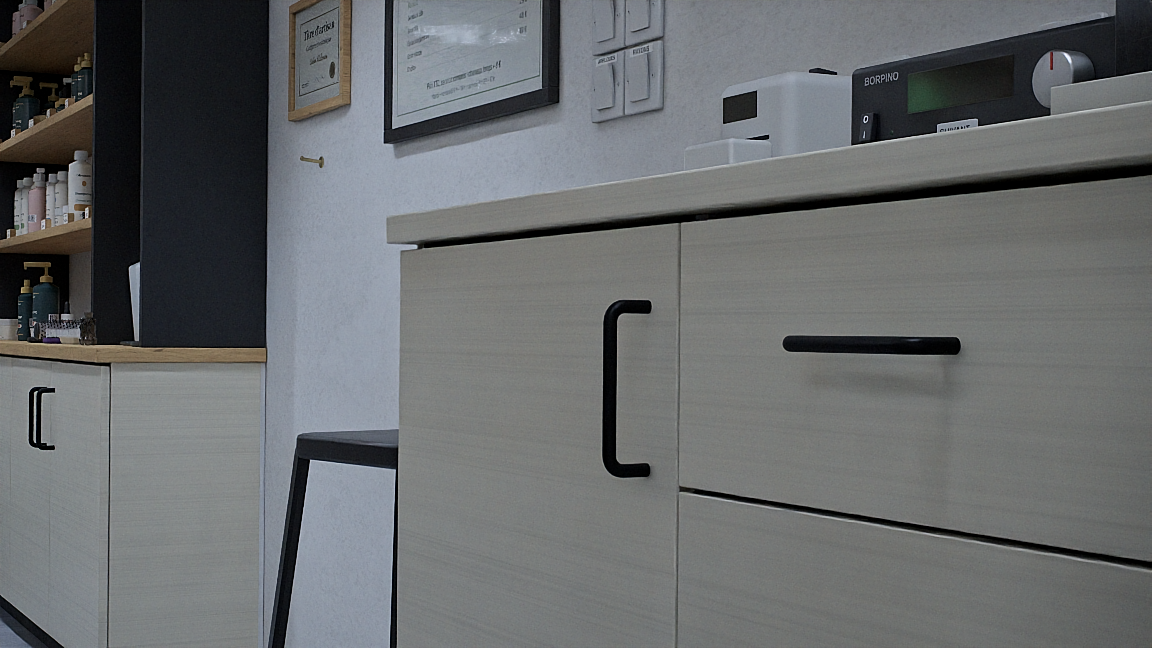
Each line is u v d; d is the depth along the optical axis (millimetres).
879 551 1068
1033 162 933
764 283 1183
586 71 2296
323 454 2026
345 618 3092
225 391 3475
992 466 977
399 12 2863
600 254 1392
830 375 1115
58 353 3665
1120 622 890
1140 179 881
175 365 3426
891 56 1722
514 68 2469
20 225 5086
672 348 1291
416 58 2795
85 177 4242
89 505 3435
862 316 1085
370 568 2985
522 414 1516
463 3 2631
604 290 1385
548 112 2395
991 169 963
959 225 1004
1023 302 956
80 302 5116
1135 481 882
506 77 2493
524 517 1511
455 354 1647
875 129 1277
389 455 1918
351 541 3069
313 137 3271
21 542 4092
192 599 3443
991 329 979
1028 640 950
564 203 1423
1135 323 883
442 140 2723
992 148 962
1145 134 863
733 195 1197
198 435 3448
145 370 3397
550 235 1595
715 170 1218
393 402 2897
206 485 3456
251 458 3501
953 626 1006
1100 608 903
